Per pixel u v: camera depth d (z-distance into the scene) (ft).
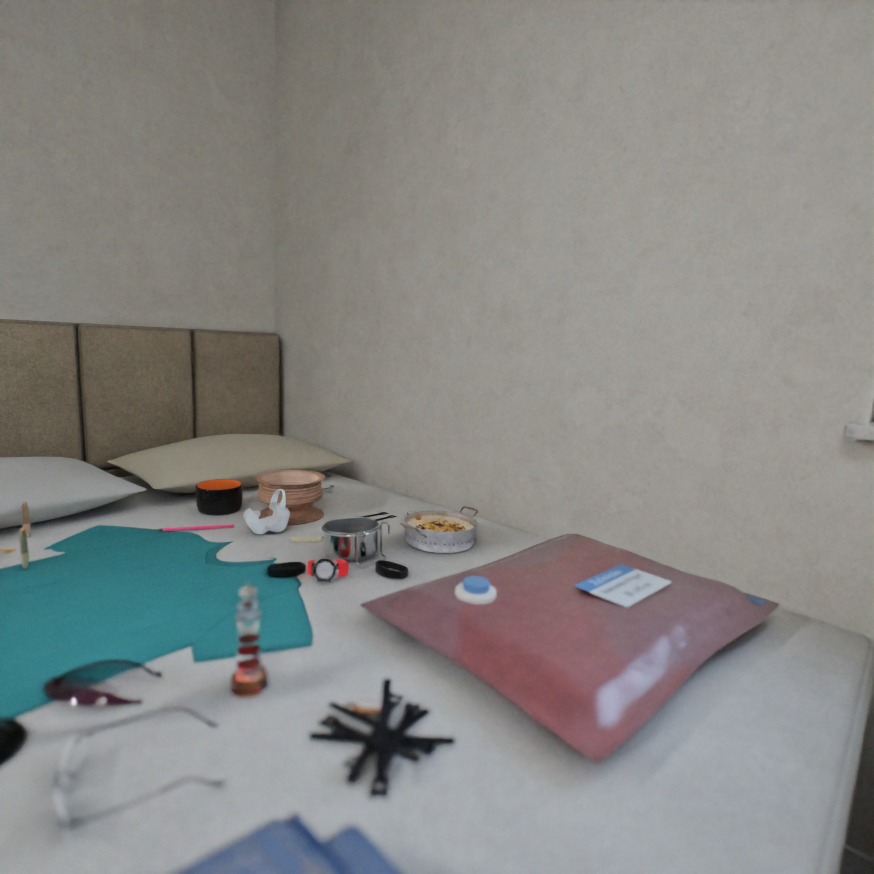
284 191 7.137
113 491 4.591
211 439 5.890
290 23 6.730
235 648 2.740
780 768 2.147
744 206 3.671
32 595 3.182
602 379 4.456
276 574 3.567
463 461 5.526
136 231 6.112
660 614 2.850
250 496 5.395
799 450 3.591
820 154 3.374
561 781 2.013
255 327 7.341
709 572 4.039
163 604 3.148
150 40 5.942
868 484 3.367
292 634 2.898
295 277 7.152
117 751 2.050
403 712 2.347
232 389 6.930
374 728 2.193
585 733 2.097
